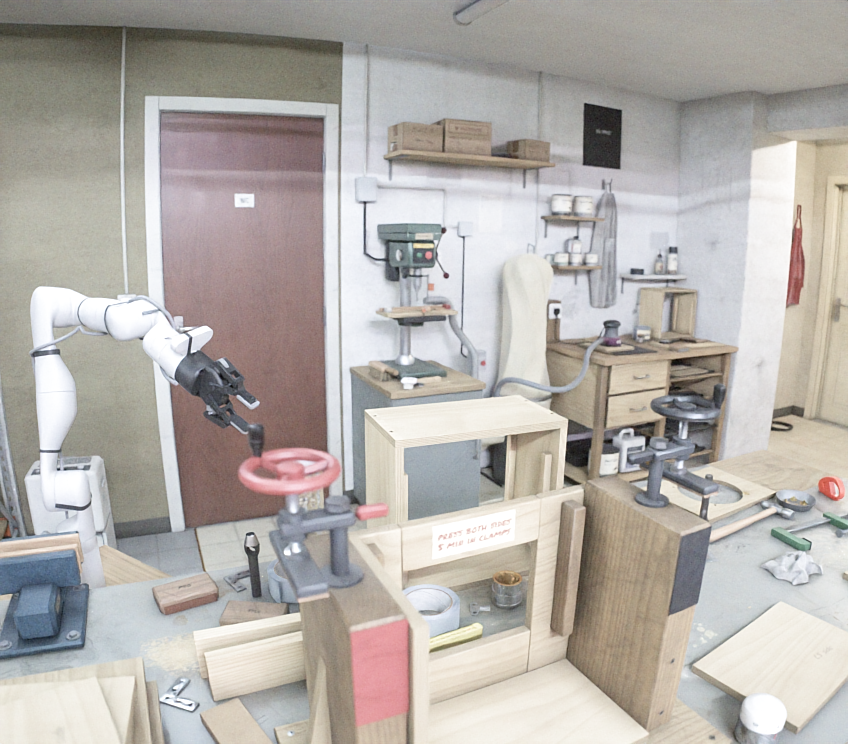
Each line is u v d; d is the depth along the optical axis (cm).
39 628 87.6
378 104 298.8
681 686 85.8
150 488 285.6
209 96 262.6
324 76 284.0
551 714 77.4
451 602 102.7
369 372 300.6
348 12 241.9
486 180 334.1
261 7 231.1
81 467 235.8
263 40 267.5
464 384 285.0
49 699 57.5
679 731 74.4
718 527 138.3
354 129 296.3
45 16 215.5
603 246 373.6
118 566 148.9
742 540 131.4
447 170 322.8
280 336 301.2
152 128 253.5
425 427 109.7
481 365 329.9
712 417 71.7
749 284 361.4
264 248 289.2
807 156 460.2
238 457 303.2
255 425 55.0
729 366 368.2
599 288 377.9
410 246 280.5
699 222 385.7
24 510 259.2
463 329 346.1
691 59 287.6
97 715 56.4
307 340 307.8
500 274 349.7
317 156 291.3
